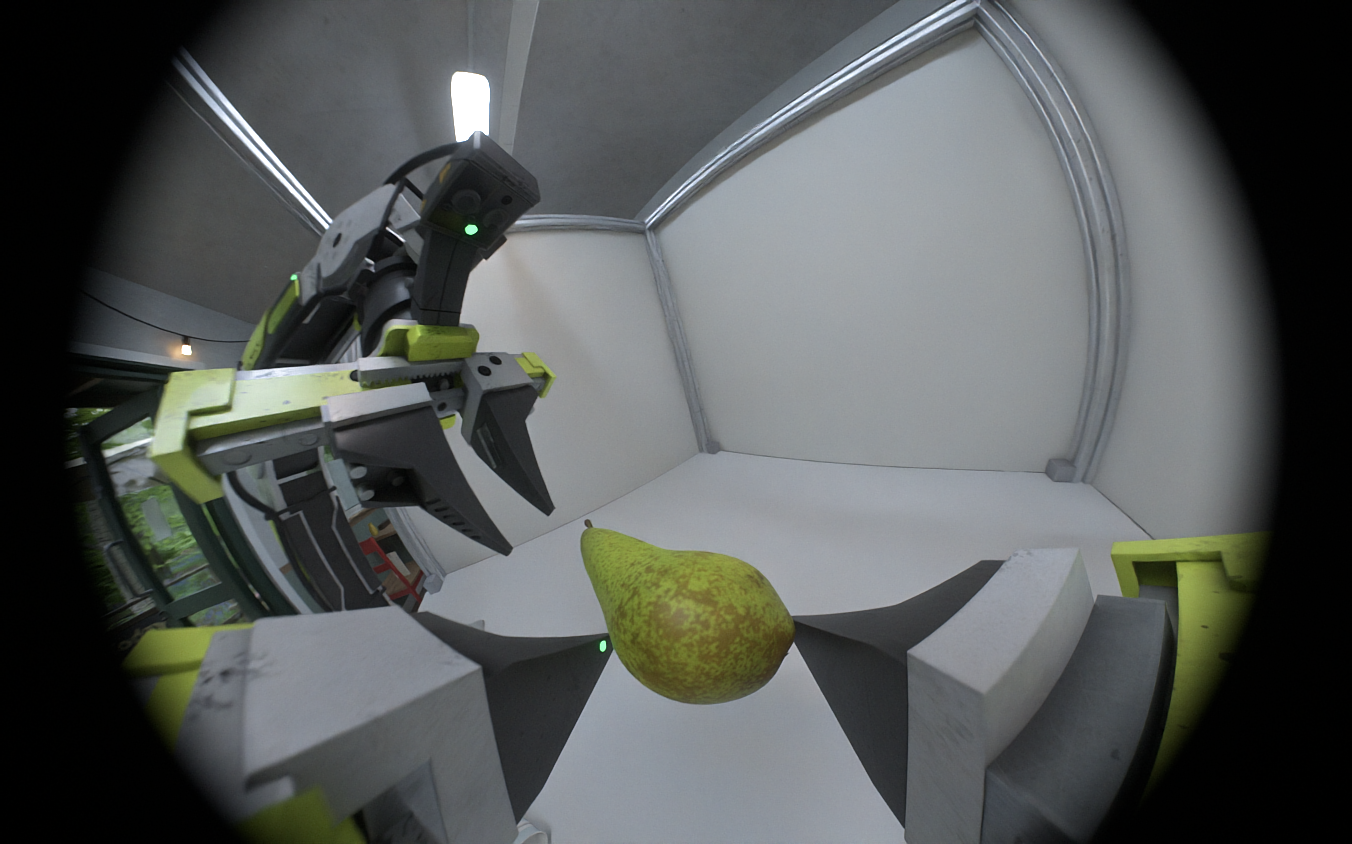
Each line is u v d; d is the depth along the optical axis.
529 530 0.493
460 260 0.059
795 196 0.336
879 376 0.365
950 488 0.206
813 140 0.215
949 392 0.230
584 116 0.367
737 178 0.410
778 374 0.584
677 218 0.629
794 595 0.219
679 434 0.834
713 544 0.392
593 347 0.640
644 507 0.594
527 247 0.479
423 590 0.786
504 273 0.448
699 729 0.074
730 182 0.431
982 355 0.154
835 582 0.207
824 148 0.213
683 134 0.577
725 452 0.825
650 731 0.075
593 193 0.909
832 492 0.406
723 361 0.720
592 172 0.730
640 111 0.407
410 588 0.485
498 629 0.191
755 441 0.716
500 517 0.445
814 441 0.549
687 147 0.675
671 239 0.690
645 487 0.714
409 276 0.056
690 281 0.705
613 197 1.007
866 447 0.427
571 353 0.599
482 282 0.409
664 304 0.785
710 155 0.688
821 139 0.202
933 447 0.276
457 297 0.065
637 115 0.426
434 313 0.055
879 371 0.362
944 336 0.215
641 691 0.124
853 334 0.388
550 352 0.559
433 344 0.055
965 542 0.113
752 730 0.063
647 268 0.757
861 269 0.314
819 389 0.501
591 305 0.631
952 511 0.168
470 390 0.079
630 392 0.717
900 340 0.301
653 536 0.461
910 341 0.282
